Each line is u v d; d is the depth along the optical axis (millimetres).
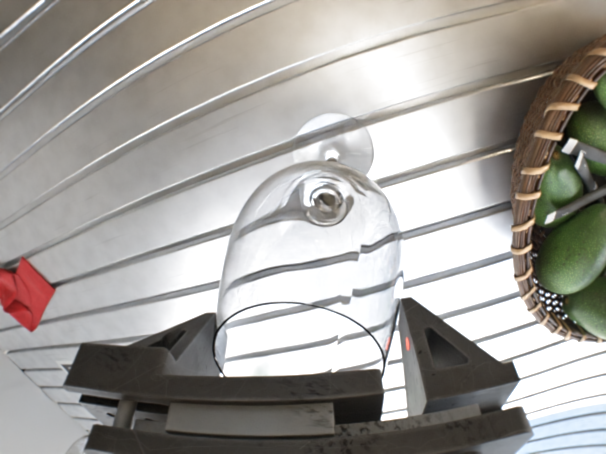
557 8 223
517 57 249
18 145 346
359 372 80
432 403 96
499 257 346
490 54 252
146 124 318
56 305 472
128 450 65
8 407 572
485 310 372
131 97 307
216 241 370
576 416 469
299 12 259
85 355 89
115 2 263
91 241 396
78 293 447
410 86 276
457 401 97
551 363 406
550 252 242
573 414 462
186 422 75
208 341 124
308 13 258
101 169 347
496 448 63
